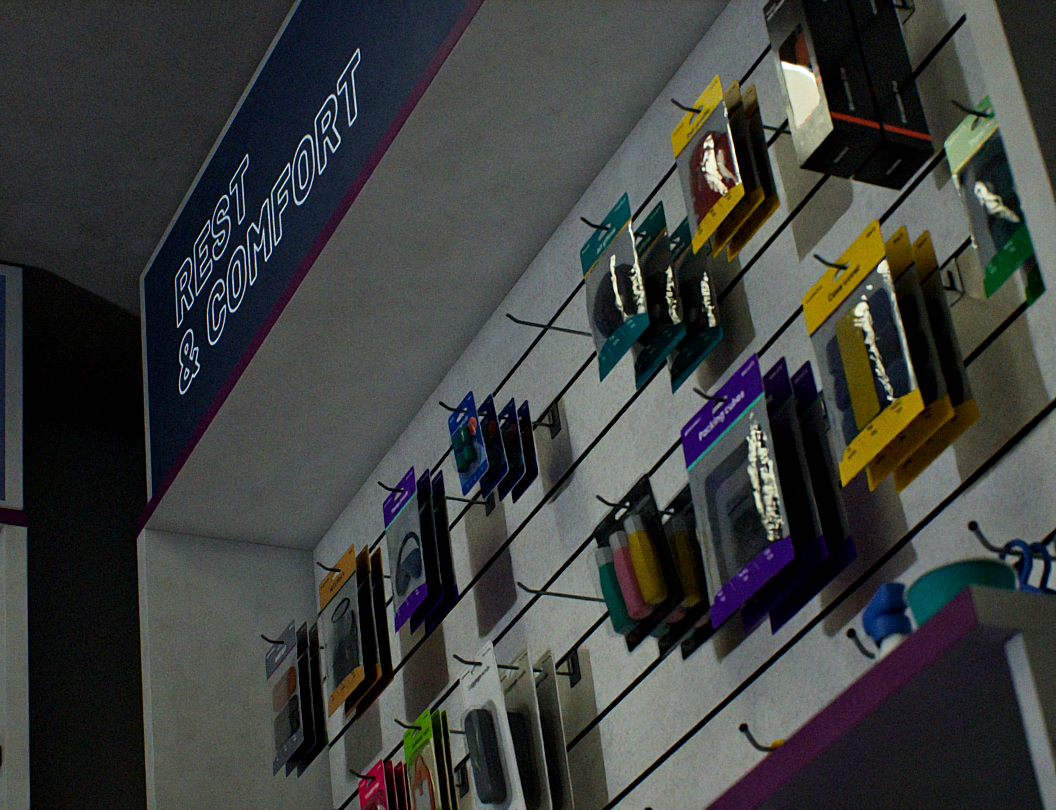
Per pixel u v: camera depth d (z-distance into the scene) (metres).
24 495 4.361
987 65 1.946
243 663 3.758
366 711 3.627
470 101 3.055
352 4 3.379
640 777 2.877
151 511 3.787
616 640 2.959
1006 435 2.320
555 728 2.947
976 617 1.558
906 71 2.476
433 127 3.089
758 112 2.660
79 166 3.907
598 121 3.116
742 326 2.804
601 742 2.953
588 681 3.008
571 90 3.060
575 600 3.073
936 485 2.410
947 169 2.478
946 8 2.525
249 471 3.713
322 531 3.885
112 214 4.018
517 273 3.369
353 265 3.311
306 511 3.829
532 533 3.215
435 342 3.485
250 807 3.623
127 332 4.297
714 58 2.966
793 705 2.581
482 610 3.317
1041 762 1.527
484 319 3.451
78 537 4.363
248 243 3.624
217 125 3.863
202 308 3.778
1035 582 2.244
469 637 3.341
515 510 3.272
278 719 3.561
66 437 4.470
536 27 2.955
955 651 1.584
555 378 3.225
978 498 2.344
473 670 3.313
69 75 3.725
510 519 3.282
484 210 3.243
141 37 3.673
